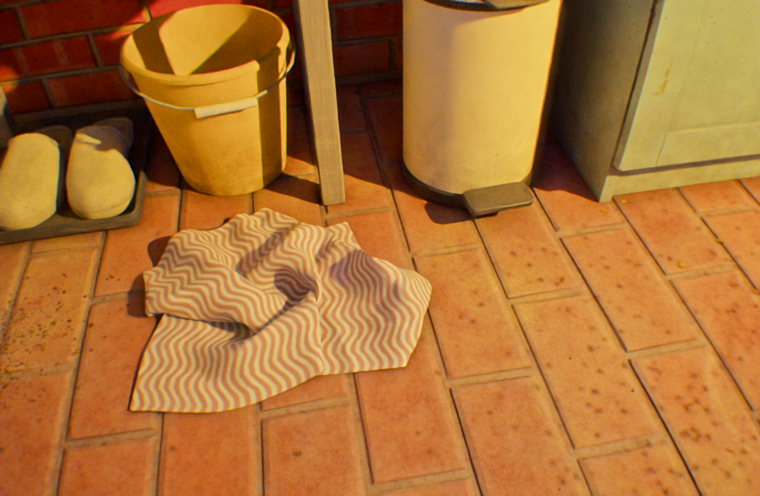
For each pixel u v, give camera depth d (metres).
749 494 0.596
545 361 0.727
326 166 0.893
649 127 0.816
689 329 0.751
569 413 0.677
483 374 0.718
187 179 0.975
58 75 1.103
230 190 0.957
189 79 0.793
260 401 0.701
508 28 0.736
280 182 0.990
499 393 0.697
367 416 0.682
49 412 0.699
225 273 0.784
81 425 0.686
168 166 1.030
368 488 0.626
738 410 0.668
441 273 0.833
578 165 0.977
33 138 0.953
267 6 1.078
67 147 1.033
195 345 0.755
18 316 0.806
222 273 0.784
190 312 0.772
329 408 0.691
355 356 0.738
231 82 0.814
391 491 0.621
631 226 0.889
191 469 0.646
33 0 1.004
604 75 0.857
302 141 1.072
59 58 1.079
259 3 1.073
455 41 0.755
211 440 0.669
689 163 0.916
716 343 0.735
